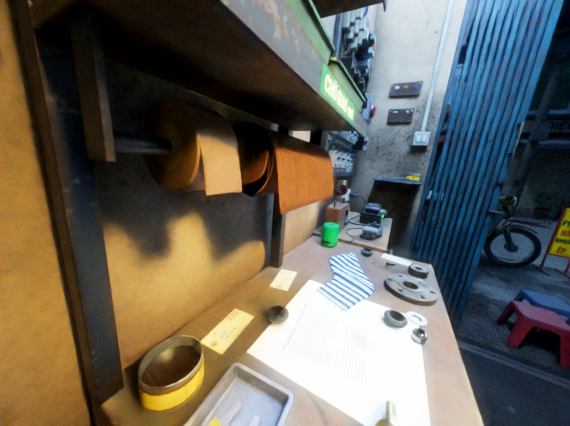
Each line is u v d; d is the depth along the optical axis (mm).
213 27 130
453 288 1392
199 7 114
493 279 2430
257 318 391
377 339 364
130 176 269
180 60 180
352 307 443
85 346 224
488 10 1104
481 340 1491
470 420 255
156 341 346
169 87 291
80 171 187
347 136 992
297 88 223
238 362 303
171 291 354
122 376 254
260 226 559
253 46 148
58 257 223
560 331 1328
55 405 244
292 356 318
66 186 181
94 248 207
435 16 1149
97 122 136
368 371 304
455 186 1296
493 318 1741
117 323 288
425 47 1191
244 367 280
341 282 528
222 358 307
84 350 228
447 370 318
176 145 181
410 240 1395
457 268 1362
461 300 1382
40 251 211
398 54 1256
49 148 175
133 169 271
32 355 220
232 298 441
